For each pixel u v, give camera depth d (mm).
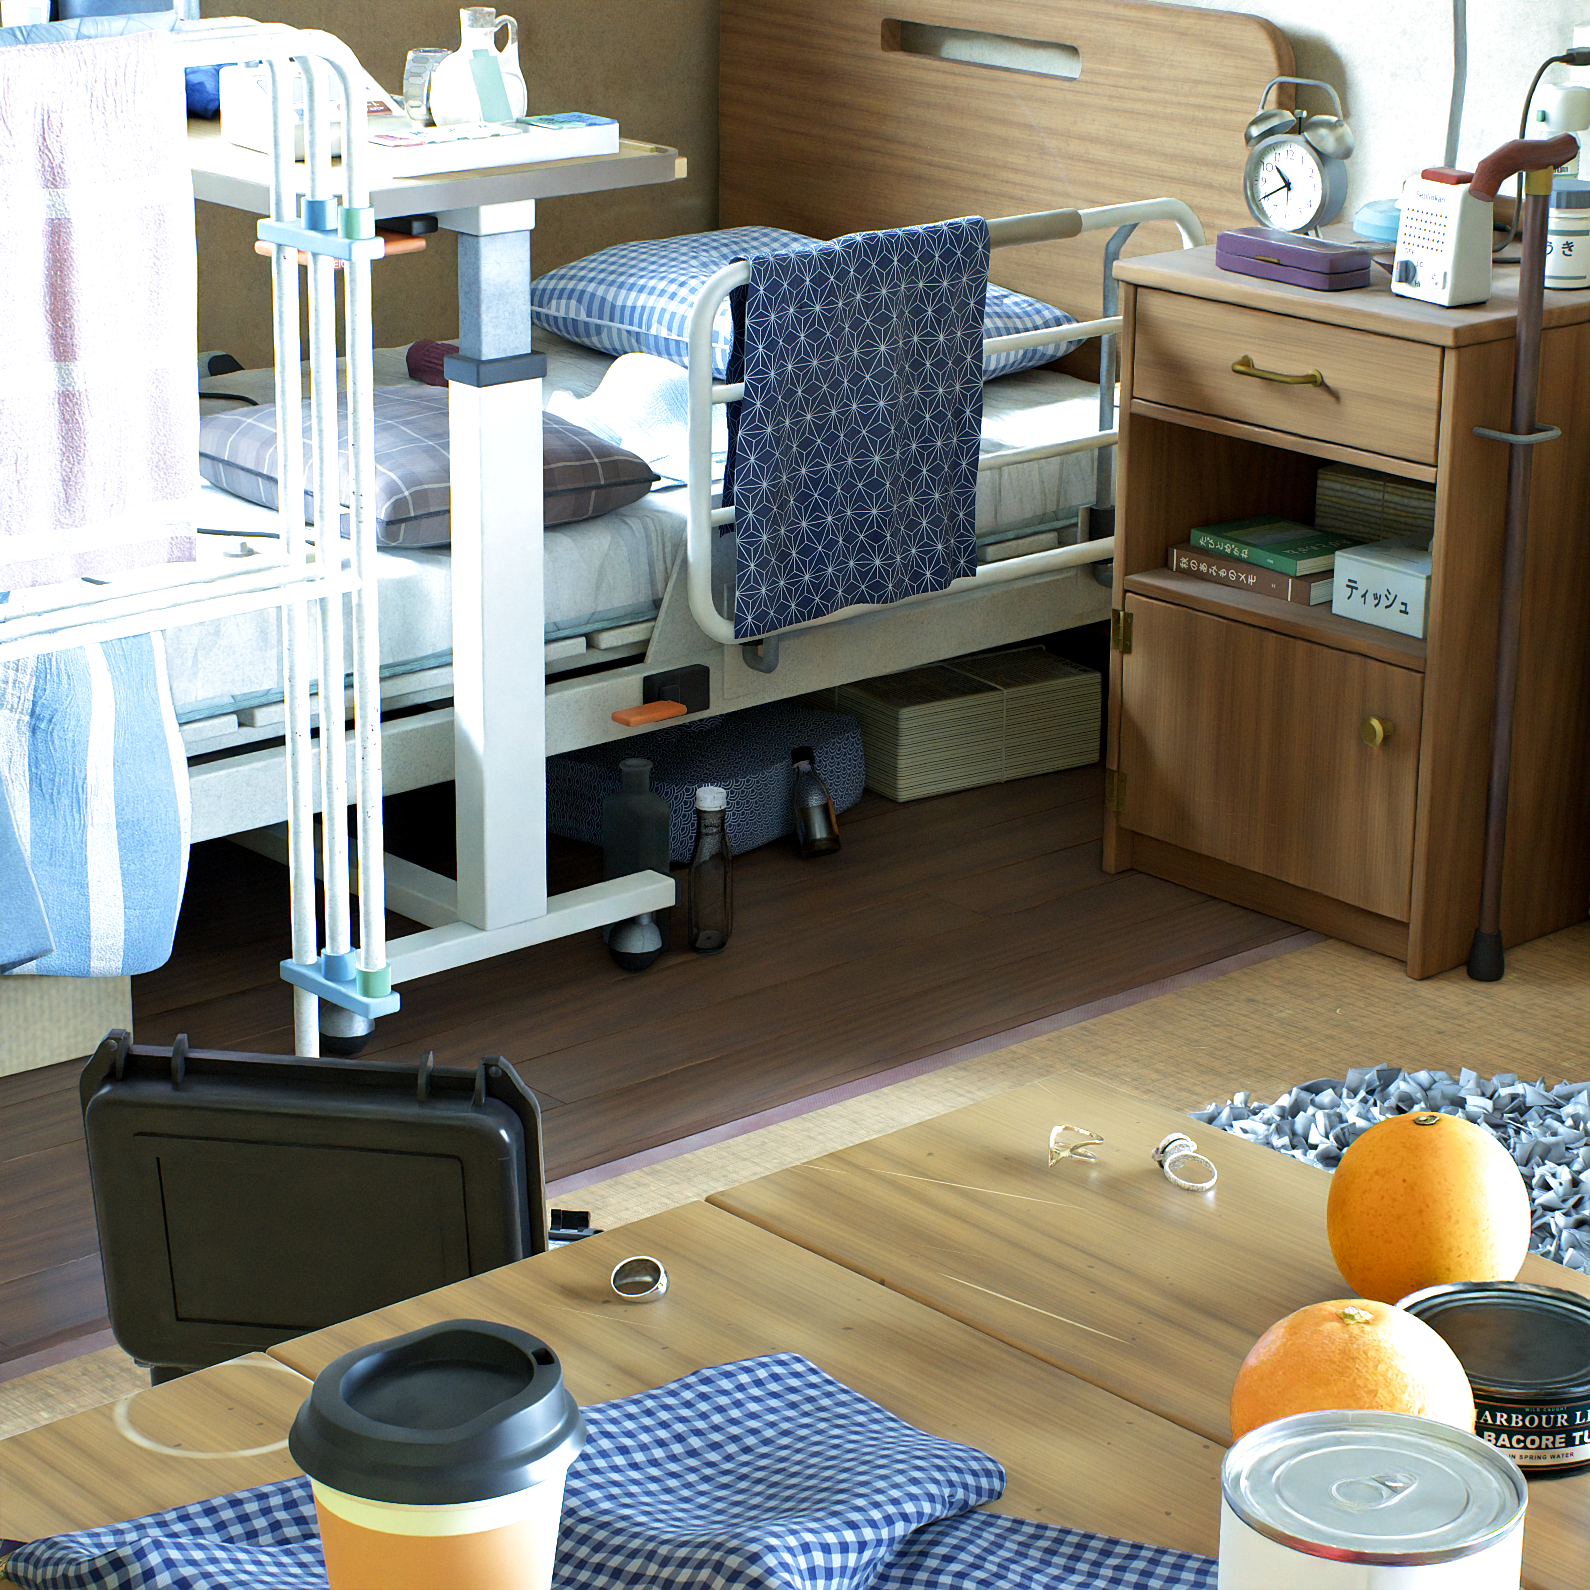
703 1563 1174
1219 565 3889
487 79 3505
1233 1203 1511
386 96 3518
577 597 3721
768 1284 1439
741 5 4753
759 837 4044
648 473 3745
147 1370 2934
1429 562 3735
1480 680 3689
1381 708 3702
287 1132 2471
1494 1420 1295
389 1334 1396
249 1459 1306
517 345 3436
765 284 3653
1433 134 4107
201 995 3665
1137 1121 1587
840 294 3714
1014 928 3863
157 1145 2488
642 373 4103
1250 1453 1087
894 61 4578
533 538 3491
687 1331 1401
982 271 3834
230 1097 2472
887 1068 3514
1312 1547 1033
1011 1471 1305
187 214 2850
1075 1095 1612
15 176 2746
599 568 3733
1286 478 4048
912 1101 3444
